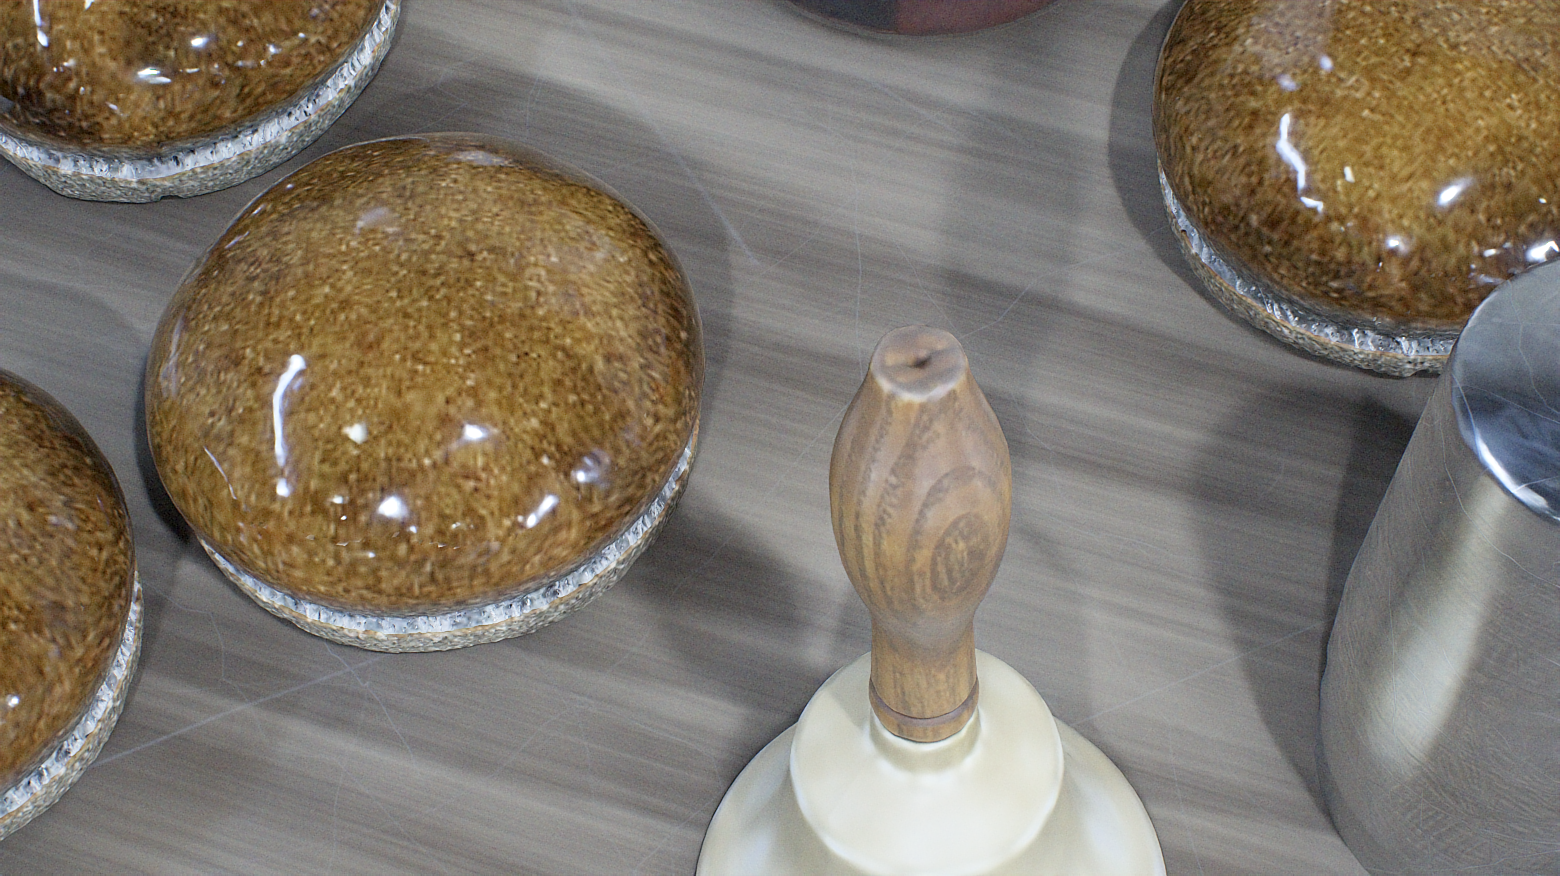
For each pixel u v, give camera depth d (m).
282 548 0.537
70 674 0.528
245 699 0.561
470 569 0.536
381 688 0.561
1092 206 0.617
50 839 0.547
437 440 0.532
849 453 0.412
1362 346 0.578
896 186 0.622
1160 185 0.619
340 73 0.625
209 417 0.544
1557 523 0.434
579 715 0.556
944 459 0.406
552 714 0.556
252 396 0.540
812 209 0.620
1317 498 0.575
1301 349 0.589
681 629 0.565
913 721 0.465
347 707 0.559
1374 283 0.560
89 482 0.545
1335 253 0.560
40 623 0.525
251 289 0.551
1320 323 0.578
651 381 0.549
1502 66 0.561
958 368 0.400
